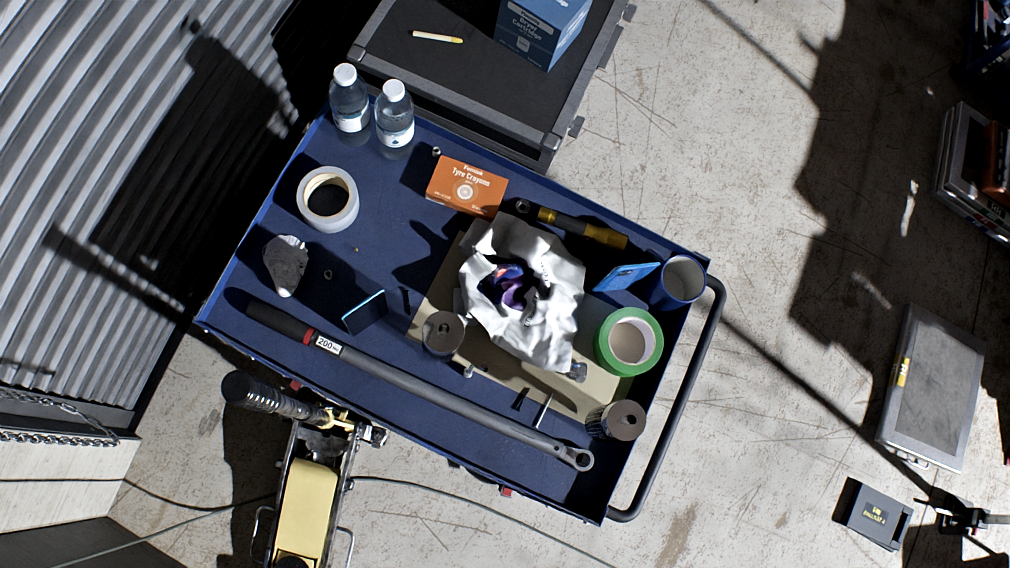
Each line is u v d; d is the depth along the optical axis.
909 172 2.399
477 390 1.158
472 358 1.170
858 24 2.552
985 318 2.291
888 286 2.262
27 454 1.213
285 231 1.184
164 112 1.375
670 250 1.265
